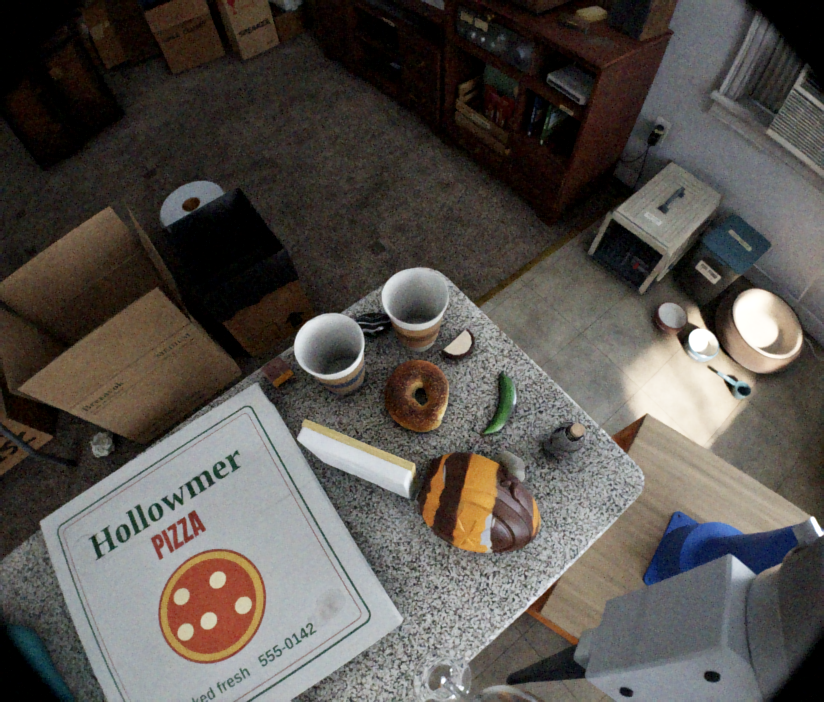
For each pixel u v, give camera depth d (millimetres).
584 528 544
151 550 505
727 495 662
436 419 592
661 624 161
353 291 1797
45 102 1944
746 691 129
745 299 1619
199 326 1387
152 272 1500
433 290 606
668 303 1678
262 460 550
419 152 2132
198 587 487
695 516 651
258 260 1705
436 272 718
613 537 646
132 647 457
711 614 141
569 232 1885
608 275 1787
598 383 1588
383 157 2125
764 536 443
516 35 1434
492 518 460
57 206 2114
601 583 619
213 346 1427
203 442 563
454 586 521
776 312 1610
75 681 470
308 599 481
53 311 1320
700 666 135
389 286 582
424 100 2036
